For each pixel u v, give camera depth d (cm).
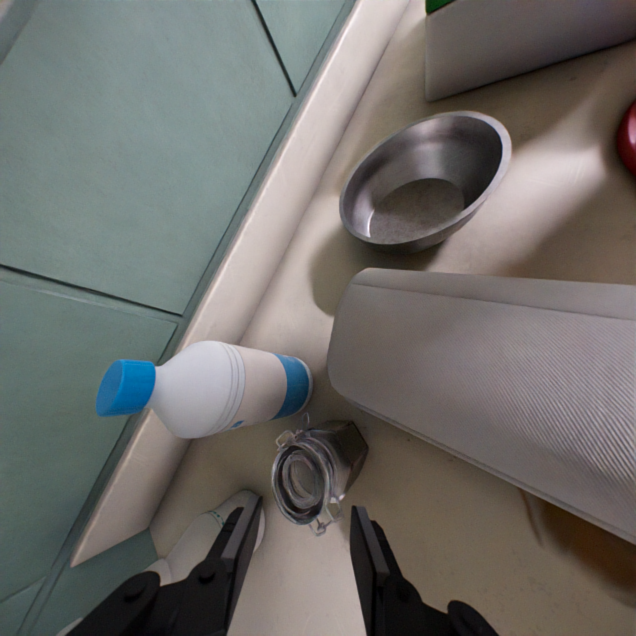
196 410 13.6
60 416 22.1
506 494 15.4
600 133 19.0
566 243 17.9
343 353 12.4
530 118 22.5
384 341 11.0
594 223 17.4
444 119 21.3
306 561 20.9
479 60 24.5
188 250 26.4
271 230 33.0
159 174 21.7
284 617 20.4
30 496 22.4
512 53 23.1
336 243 31.4
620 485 6.8
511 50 22.9
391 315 11.1
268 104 27.9
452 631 5.6
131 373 11.7
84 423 24.0
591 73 20.8
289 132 30.9
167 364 14.4
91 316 21.3
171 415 13.5
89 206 18.8
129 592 5.4
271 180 30.0
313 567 20.4
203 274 29.0
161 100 20.0
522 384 7.9
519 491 15.2
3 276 16.7
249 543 8.4
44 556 25.4
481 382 8.6
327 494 13.3
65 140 16.6
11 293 17.1
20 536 22.9
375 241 21.0
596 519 10.4
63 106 16.0
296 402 22.8
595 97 20.0
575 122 20.2
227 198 27.9
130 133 19.2
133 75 18.2
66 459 23.8
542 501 14.5
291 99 30.5
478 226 21.9
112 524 28.9
